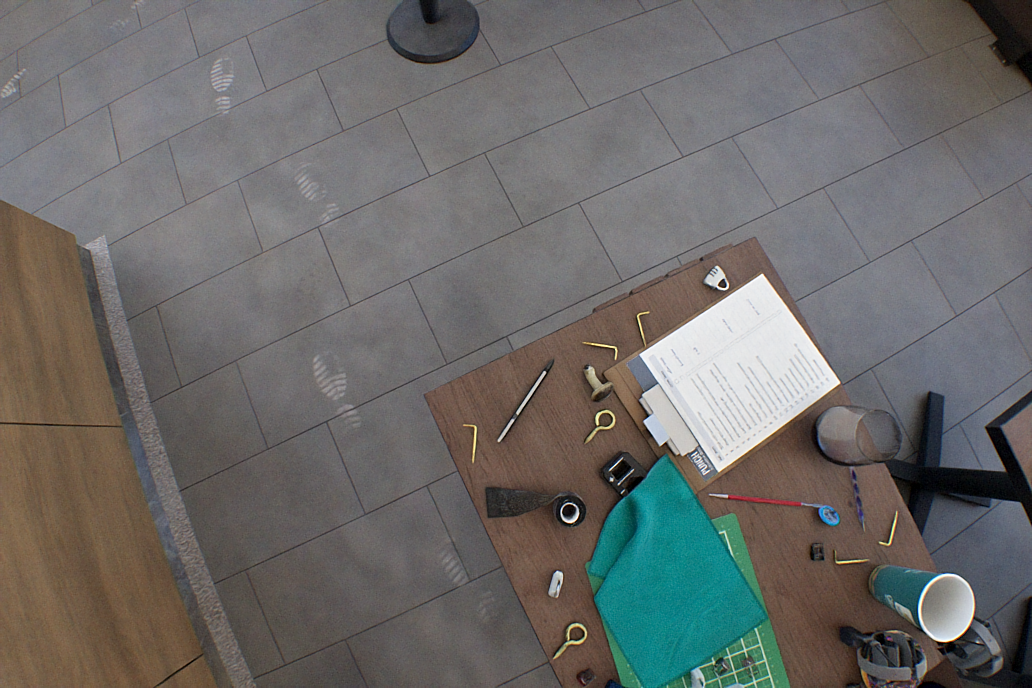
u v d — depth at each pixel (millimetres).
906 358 1475
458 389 738
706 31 1711
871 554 690
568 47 1691
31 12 1770
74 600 919
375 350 1478
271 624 1321
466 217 1562
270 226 1556
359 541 1370
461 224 1557
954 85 1685
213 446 1419
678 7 1732
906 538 693
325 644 1312
